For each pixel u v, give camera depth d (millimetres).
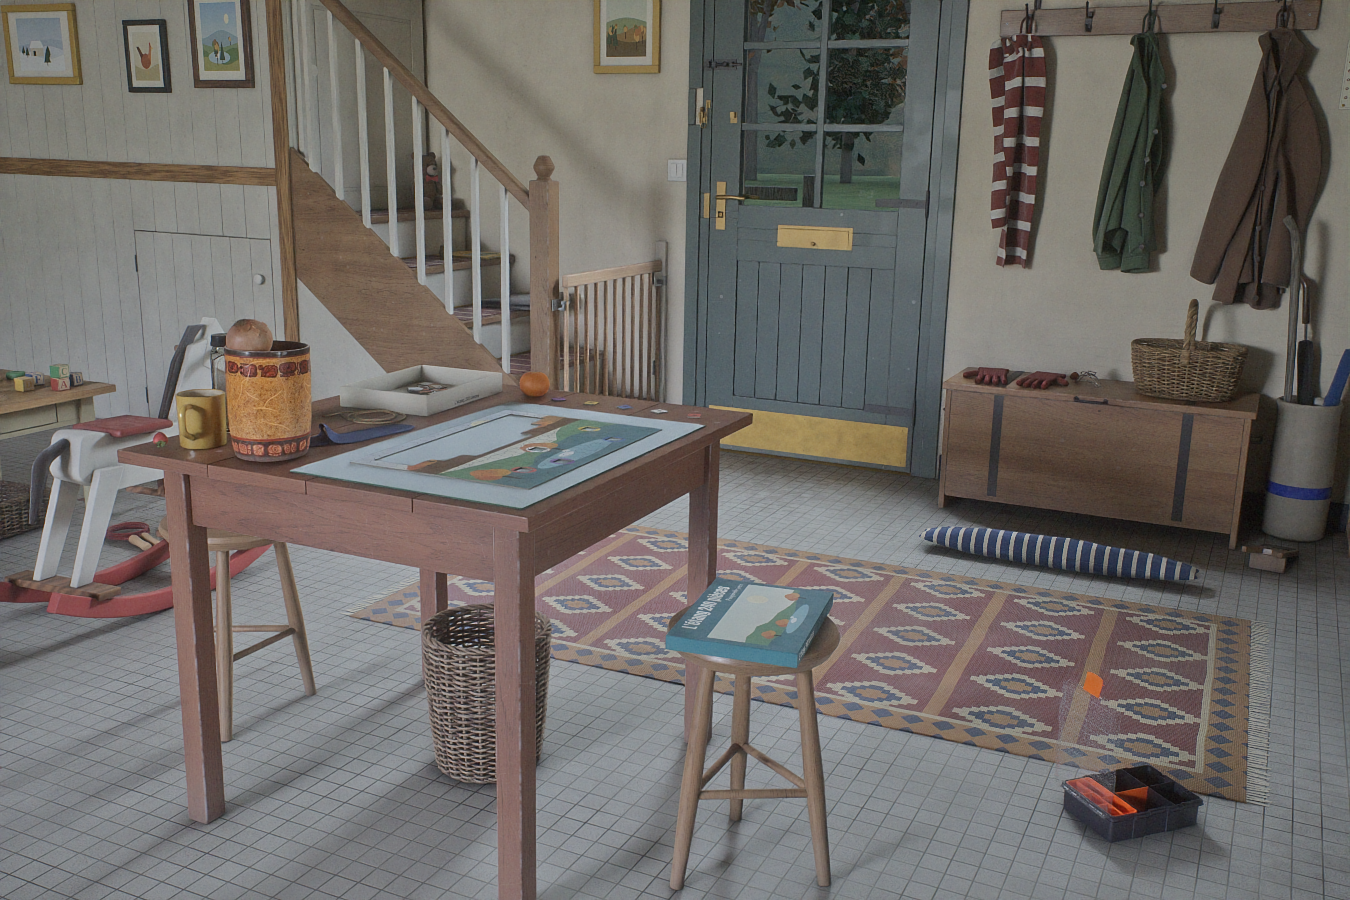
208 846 2299
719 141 5050
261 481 2067
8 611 3402
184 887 2175
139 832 2342
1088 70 4404
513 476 2052
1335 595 3720
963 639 3312
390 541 2055
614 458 2192
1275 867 2302
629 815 2426
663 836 2355
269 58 4857
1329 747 2769
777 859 2287
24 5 5347
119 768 2575
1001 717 2864
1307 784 2605
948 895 2190
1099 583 3777
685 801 2158
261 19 4853
